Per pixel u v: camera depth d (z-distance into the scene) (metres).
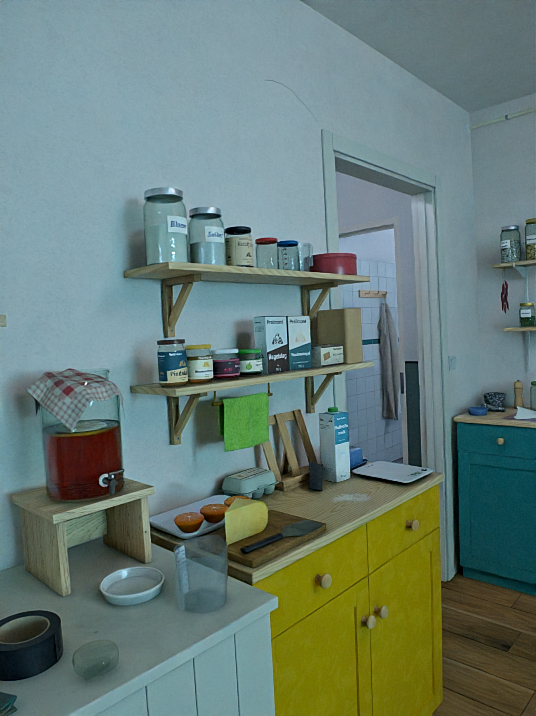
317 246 1.956
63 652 0.813
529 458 2.491
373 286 5.033
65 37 1.244
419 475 1.641
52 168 1.224
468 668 2.018
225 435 1.415
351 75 2.134
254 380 1.419
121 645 0.829
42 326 1.206
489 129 2.948
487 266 3.013
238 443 1.444
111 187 1.338
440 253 2.679
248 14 1.702
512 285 2.923
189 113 1.522
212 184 1.586
